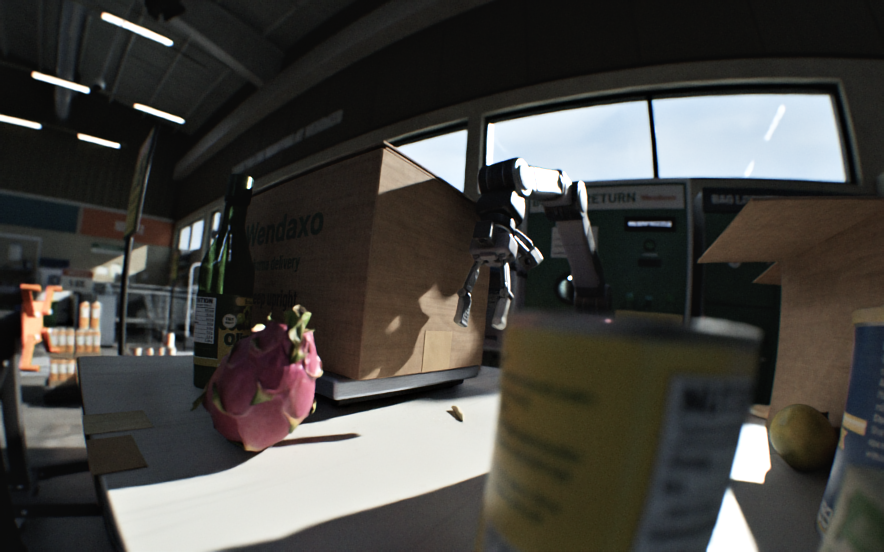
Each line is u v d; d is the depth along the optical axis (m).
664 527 0.056
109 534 0.113
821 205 0.159
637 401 0.059
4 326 0.800
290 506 0.162
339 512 0.163
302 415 0.215
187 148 8.729
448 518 0.167
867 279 0.156
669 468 0.056
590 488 0.063
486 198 0.422
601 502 0.061
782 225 0.211
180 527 0.124
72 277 2.269
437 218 0.396
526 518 0.074
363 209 0.323
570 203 0.602
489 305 2.748
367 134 3.880
